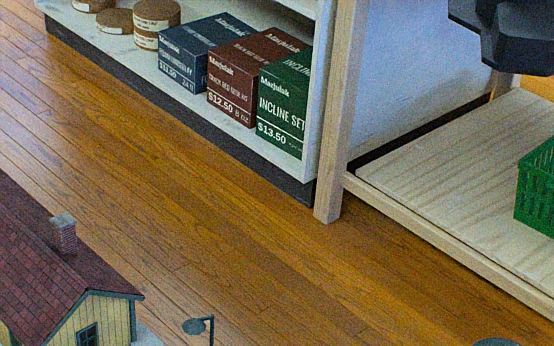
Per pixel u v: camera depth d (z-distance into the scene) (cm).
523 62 123.7
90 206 227.6
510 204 209.5
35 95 269.2
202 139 255.1
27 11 313.6
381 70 221.7
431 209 206.2
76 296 65.3
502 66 123.7
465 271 215.7
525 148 229.2
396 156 222.9
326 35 199.6
